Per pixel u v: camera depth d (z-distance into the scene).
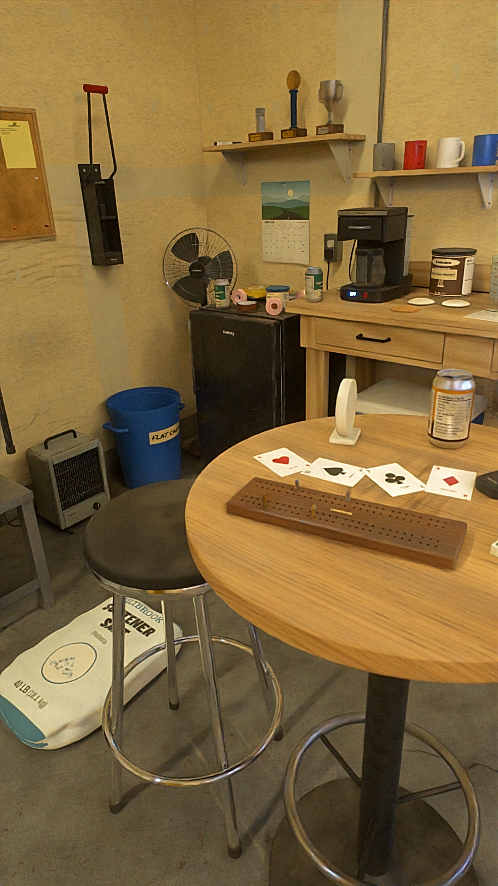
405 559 0.672
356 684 1.647
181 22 2.605
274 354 2.282
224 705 1.598
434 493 0.807
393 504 0.787
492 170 1.922
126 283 2.713
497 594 0.610
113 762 1.277
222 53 2.619
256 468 0.903
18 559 2.277
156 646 1.475
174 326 3.011
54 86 2.233
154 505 1.164
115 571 0.989
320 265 2.659
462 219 2.187
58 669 1.606
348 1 2.189
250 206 2.803
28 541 1.879
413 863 1.178
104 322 2.669
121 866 1.228
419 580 0.636
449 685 1.631
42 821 1.322
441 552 0.652
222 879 1.197
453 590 0.618
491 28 1.924
